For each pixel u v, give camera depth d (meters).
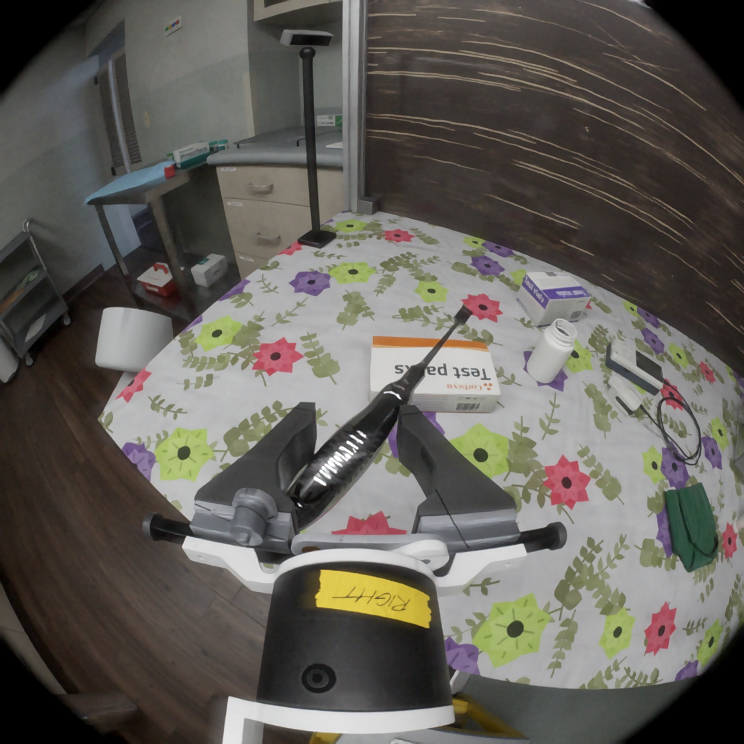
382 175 0.669
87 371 1.362
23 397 1.194
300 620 0.062
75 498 0.894
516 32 0.290
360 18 0.357
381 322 0.470
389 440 0.346
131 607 0.667
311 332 0.454
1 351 1.140
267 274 0.553
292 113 1.148
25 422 1.084
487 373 0.359
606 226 0.484
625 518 0.264
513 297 0.525
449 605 0.229
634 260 0.489
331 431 0.352
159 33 0.655
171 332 0.926
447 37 0.358
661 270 0.458
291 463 0.152
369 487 0.310
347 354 0.427
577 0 0.160
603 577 0.223
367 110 0.557
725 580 0.147
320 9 0.580
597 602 0.206
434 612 0.072
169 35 0.671
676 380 0.405
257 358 0.420
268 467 0.130
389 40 0.404
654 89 0.217
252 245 1.147
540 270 0.597
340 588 0.069
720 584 0.148
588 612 0.201
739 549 0.166
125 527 0.871
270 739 0.423
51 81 0.621
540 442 0.341
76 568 0.693
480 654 0.192
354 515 0.291
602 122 0.343
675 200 0.344
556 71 0.317
